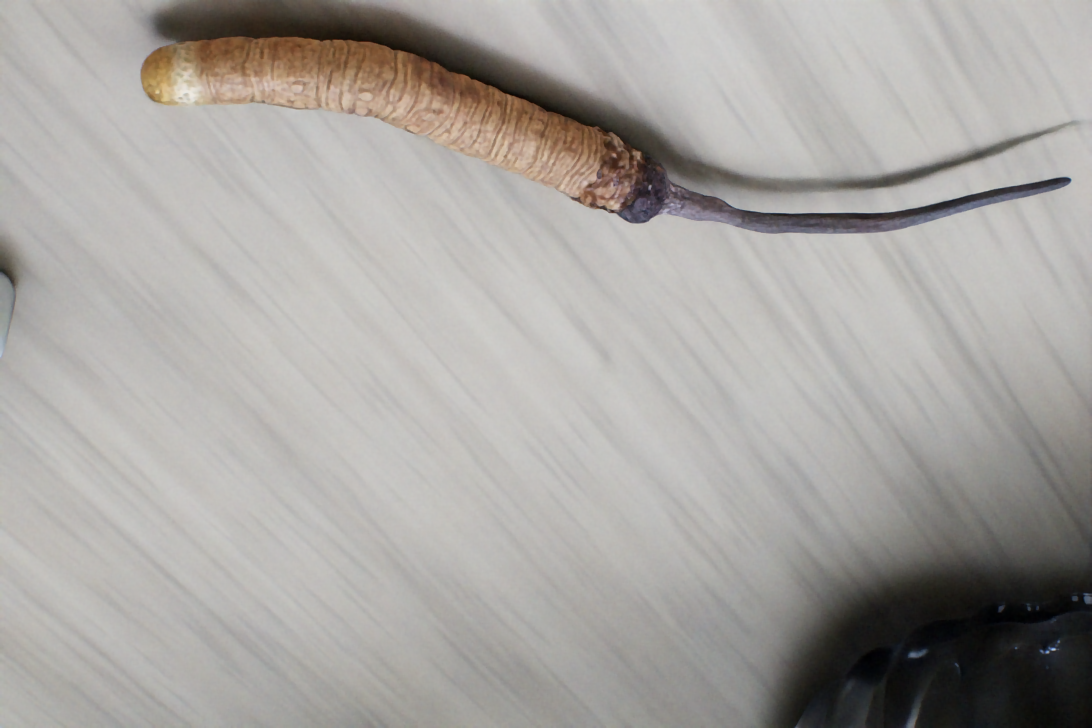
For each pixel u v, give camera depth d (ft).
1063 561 0.782
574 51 0.627
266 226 0.681
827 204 0.665
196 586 0.812
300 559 0.798
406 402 0.736
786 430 0.738
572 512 0.773
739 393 0.726
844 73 0.629
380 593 0.811
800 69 0.629
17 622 0.832
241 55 0.612
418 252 0.686
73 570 0.808
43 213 0.681
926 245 0.676
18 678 0.858
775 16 0.616
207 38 0.629
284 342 0.717
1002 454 0.743
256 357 0.723
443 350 0.717
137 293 0.704
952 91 0.632
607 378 0.724
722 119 0.643
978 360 0.711
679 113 0.642
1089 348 0.705
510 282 0.694
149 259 0.693
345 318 0.708
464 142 0.626
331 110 0.621
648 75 0.633
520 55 0.629
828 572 0.791
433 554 0.793
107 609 0.824
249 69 0.612
